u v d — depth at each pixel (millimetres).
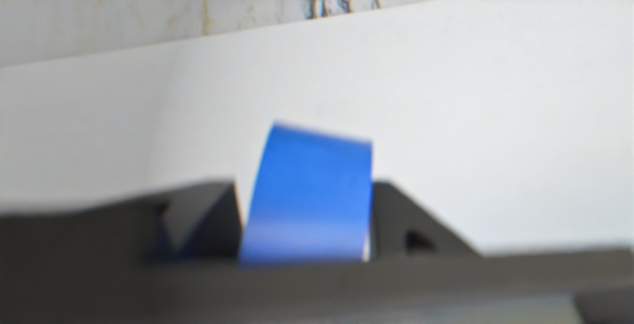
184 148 360
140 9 322
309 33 362
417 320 56
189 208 75
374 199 101
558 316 62
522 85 434
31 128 325
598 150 486
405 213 101
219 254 82
